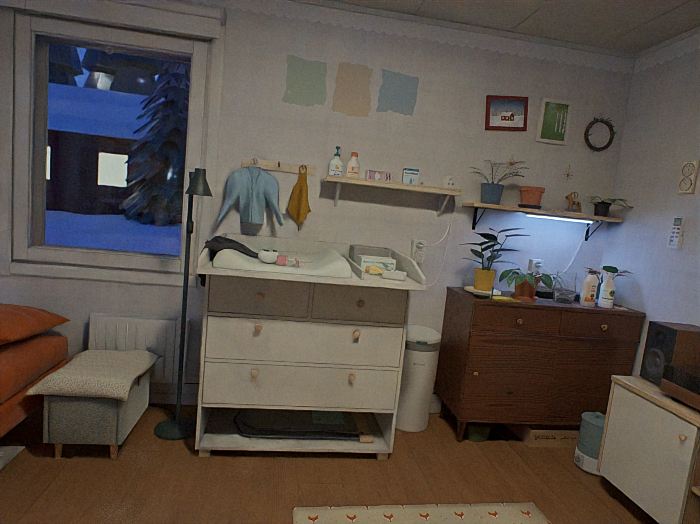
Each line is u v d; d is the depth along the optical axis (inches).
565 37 100.10
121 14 86.79
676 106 92.78
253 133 95.46
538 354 93.13
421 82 98.99
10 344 79.74
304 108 96.25
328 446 84.29
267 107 95.17
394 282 75.24
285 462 81.85
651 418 72.07
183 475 75.01
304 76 95.38
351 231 101.13
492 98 100.90
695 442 64.54
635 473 74.29
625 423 77.23
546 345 93.12
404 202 101.96
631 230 102.04
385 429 89.23
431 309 106.22
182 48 90.56
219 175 95.60
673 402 69.98
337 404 82.46
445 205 103.40
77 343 96.01
